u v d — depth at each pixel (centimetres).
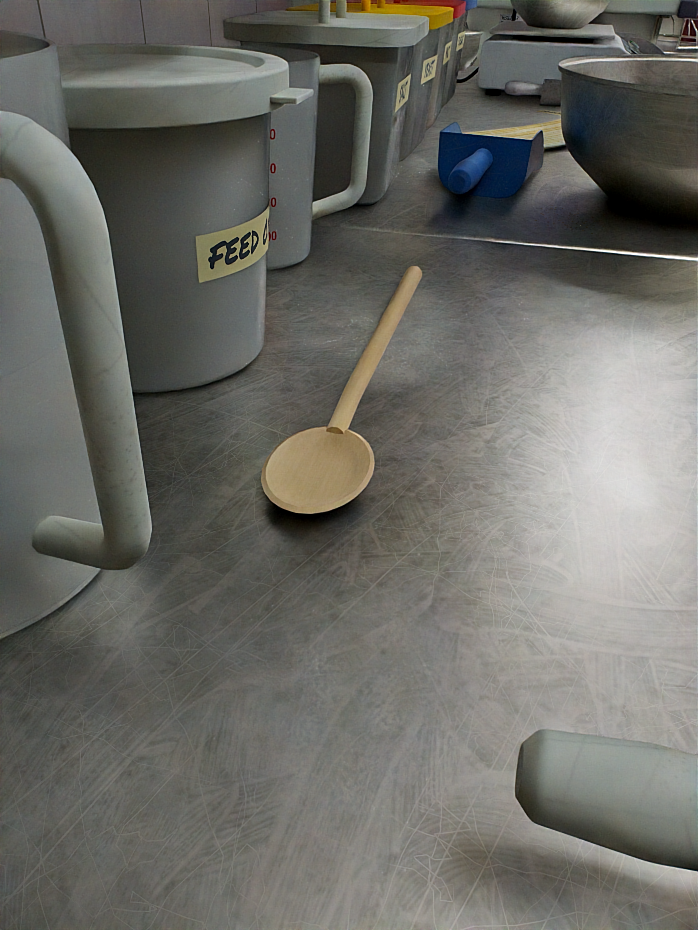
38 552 24.2
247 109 32.3
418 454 35.1
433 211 69.4
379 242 61.4
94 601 26.7
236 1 80.1
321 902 18.3
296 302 50.3
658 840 15.8
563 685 24.0
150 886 18.6
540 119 111.9
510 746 22.1
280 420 37.4
